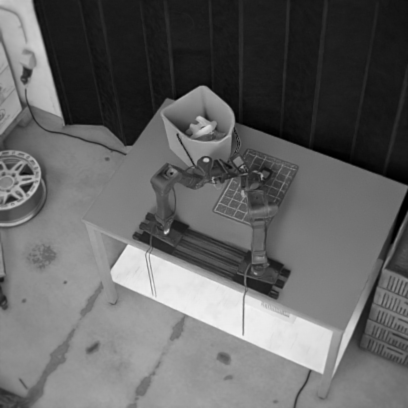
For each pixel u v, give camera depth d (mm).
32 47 4969
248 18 3923
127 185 4092
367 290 4429
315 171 4095
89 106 5347
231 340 4544
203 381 4406
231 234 3894
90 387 4409
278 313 4308
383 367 4404
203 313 4391
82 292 4765
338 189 4024
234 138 4243
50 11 4669
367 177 4060
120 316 4662
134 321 4639
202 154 3997
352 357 4449
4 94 5175
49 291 4777
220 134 4151
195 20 4187
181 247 3863
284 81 4254
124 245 4946
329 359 3885
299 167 4114
